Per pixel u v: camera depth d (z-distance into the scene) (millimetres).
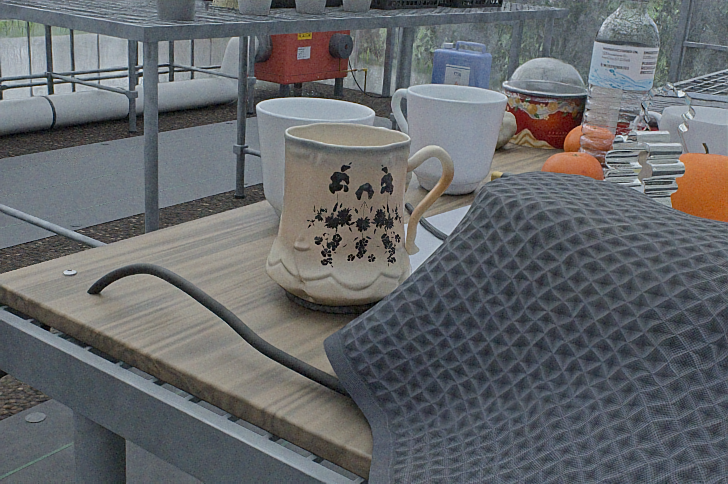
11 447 1647
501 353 354
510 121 903
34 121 3999
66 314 463
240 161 3257
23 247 2655
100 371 432
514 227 363
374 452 351
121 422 431
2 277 504
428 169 725
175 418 405
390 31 5607
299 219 473
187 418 399
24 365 474
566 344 336
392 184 471
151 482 1573
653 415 303
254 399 391
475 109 696
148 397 413
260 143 616
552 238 351
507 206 369
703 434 290
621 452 297
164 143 4055
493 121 711
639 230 345
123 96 4393
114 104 4342
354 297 470
